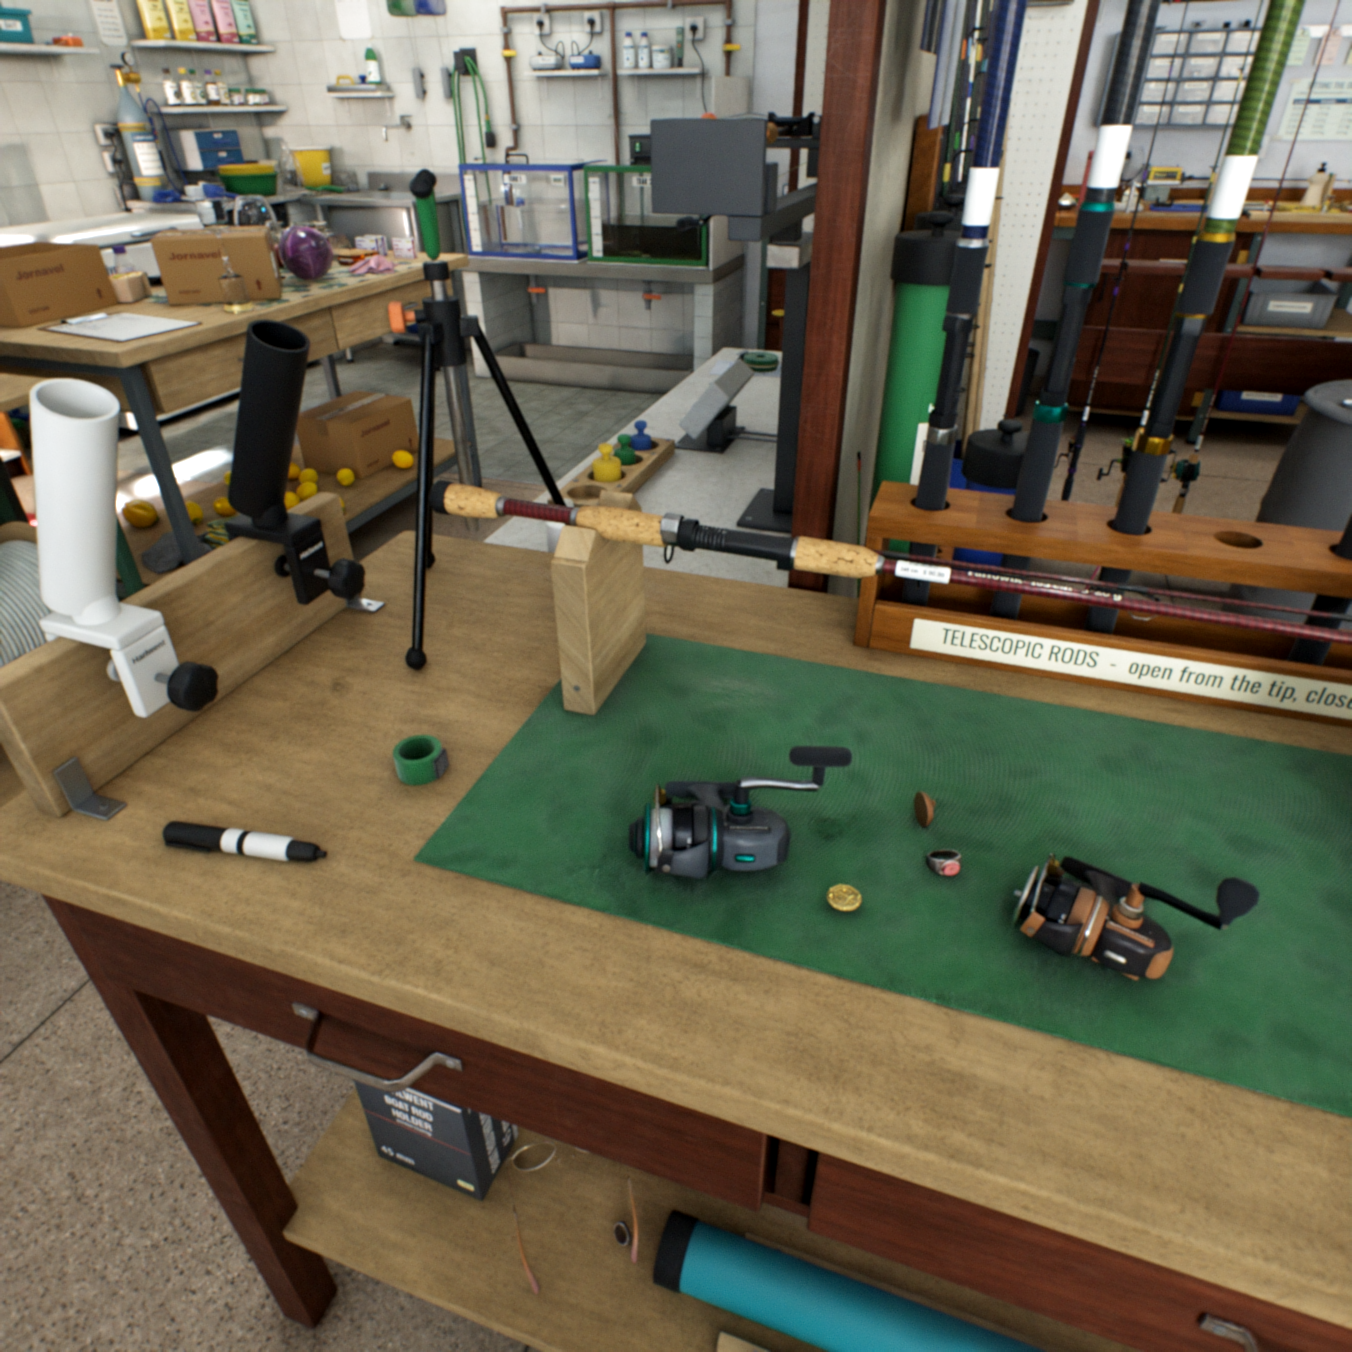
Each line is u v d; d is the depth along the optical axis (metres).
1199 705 0.782
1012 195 2.366
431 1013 0.544
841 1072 0.491
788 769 0.708
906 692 0.798
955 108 1.092
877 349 1.122
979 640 0.822
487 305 4.792
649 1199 1.042
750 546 0.675
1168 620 0.829
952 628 0.825
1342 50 3.554
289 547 0.799
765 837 0.588
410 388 4.784
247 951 0.583
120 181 4.461
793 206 0.958
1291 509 2.037
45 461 0.563
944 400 0.756
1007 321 2.527
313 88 5.002
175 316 2.249
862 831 0.647
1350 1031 0.506
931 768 0.707
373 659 0.858
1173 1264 0.429
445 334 0.777
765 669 0.832
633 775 0.703
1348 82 3.592
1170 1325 0.475
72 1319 1.135
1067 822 0.653
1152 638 0.843
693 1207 1.034
